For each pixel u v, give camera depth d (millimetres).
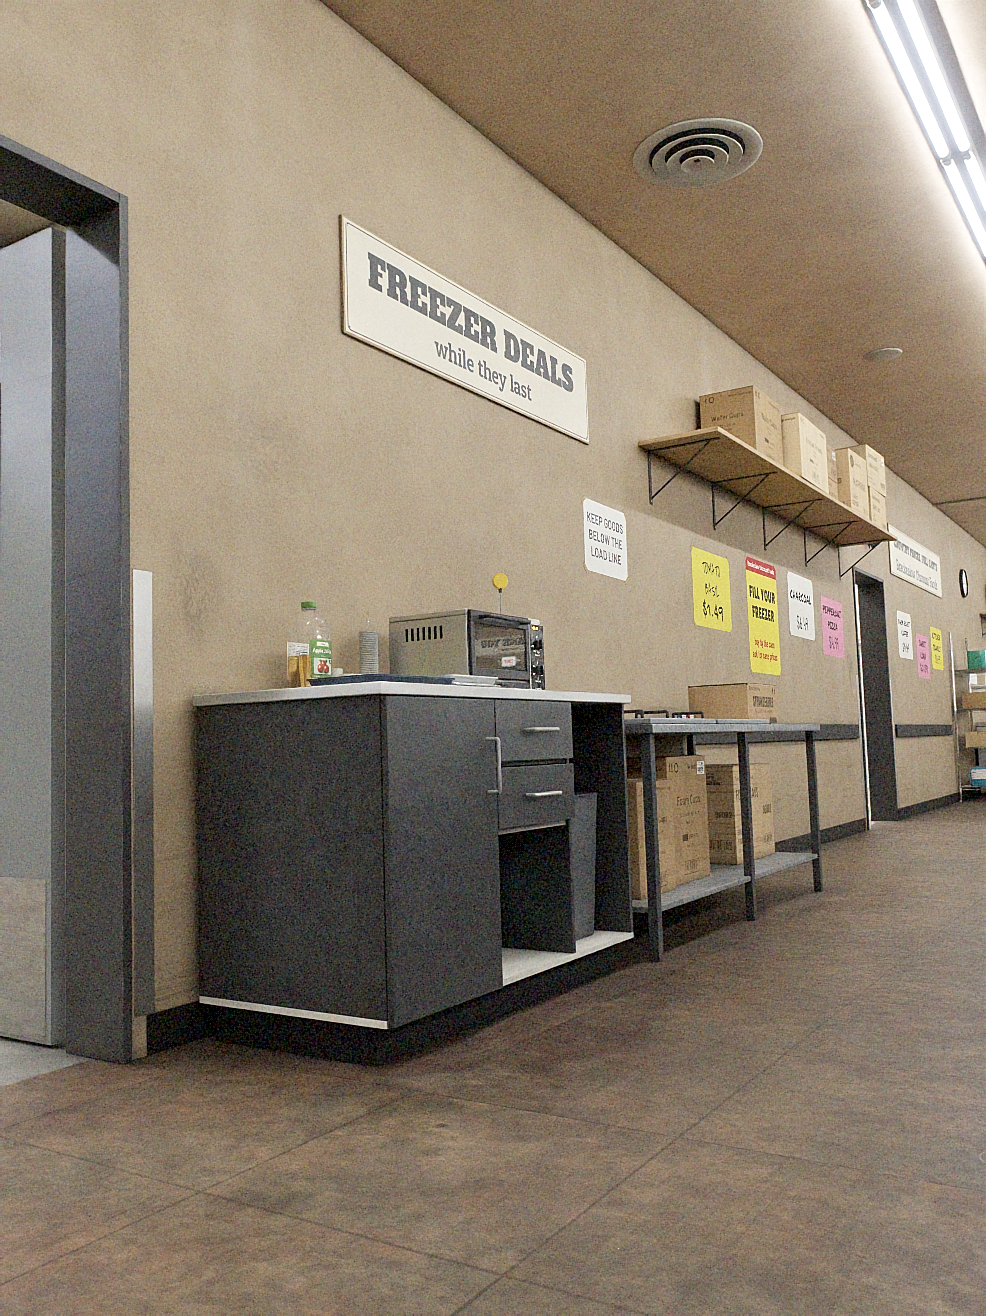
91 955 2734
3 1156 2057
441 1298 1472
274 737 2747
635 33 3809
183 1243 1664
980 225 5146
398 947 2534
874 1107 2173
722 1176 1853
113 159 2834
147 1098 2380
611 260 5353
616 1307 1434
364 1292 1495
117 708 2728
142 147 2919
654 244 5426
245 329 3196
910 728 10019
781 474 6146
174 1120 2230
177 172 3017
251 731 2791
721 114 4318
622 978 3443
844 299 6184
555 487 4710
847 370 7385
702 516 6124
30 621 2943
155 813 2799
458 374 4109
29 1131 2191
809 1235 1623
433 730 2710
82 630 2819
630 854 3909
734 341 6781
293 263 3393
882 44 3913
